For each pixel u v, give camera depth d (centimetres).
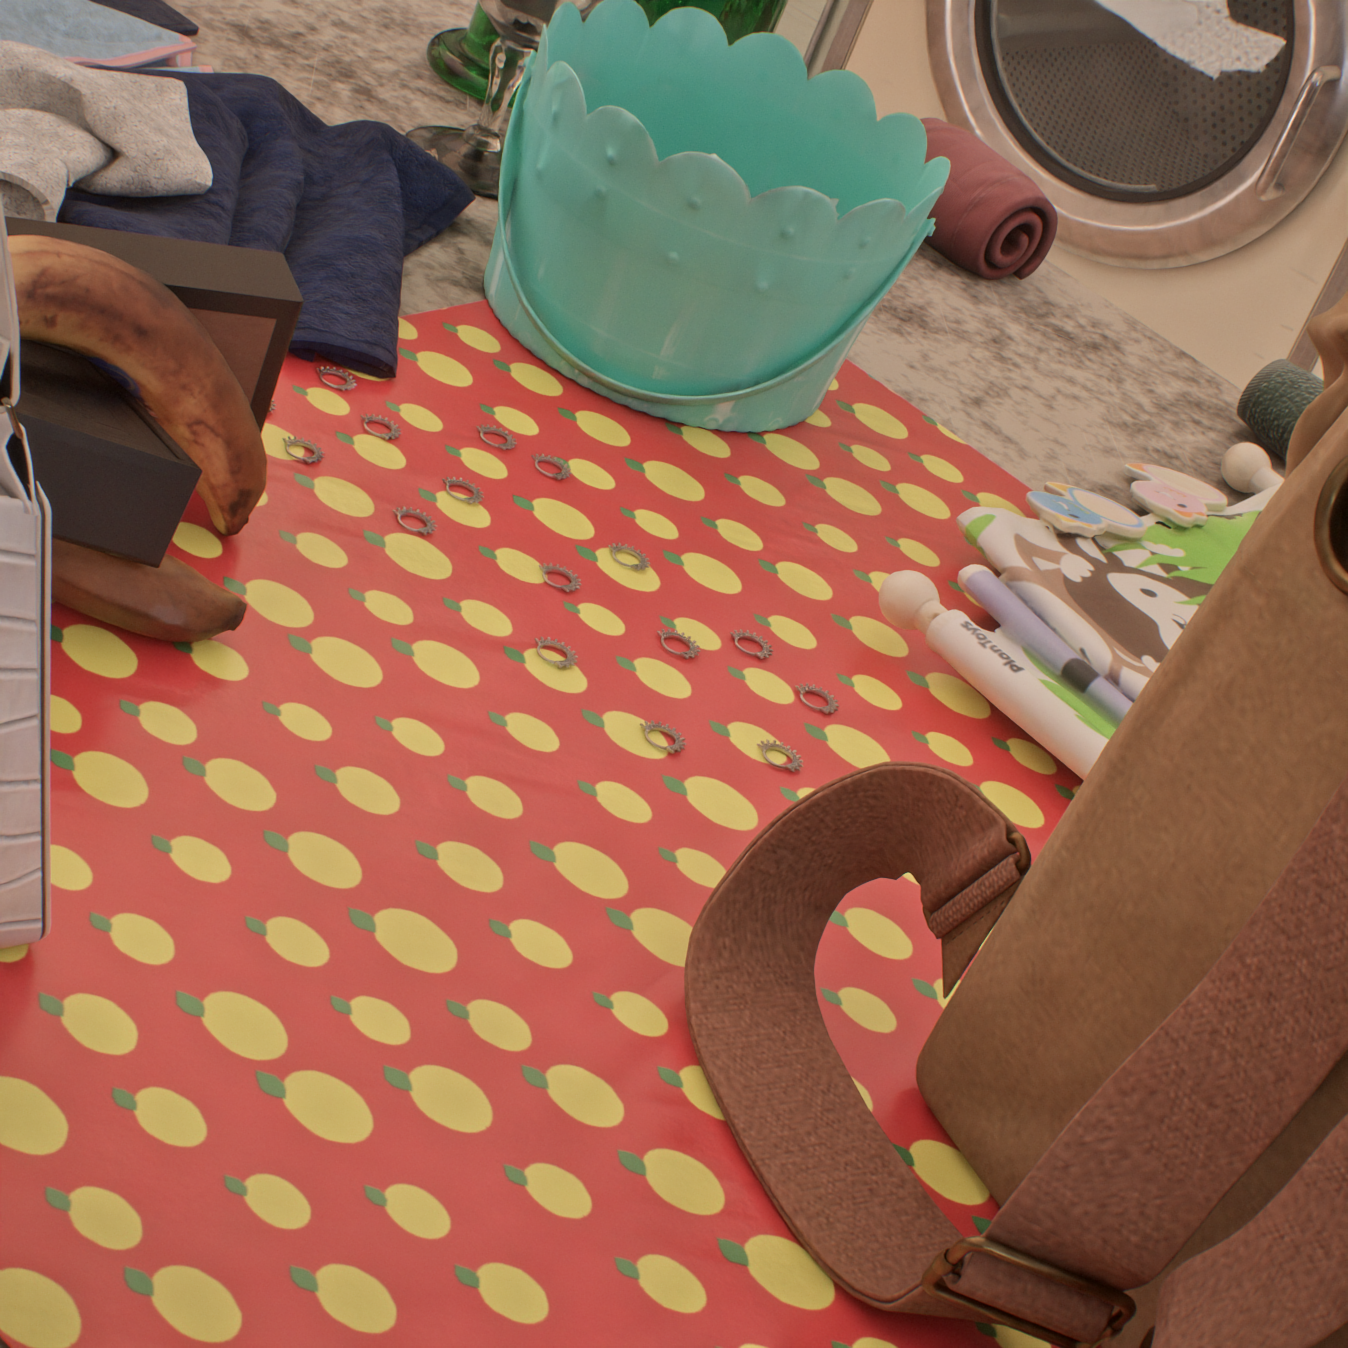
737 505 111.4
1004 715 104.8
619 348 113.7
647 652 99.4
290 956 78.4
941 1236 76.1
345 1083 74.8
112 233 94.5
